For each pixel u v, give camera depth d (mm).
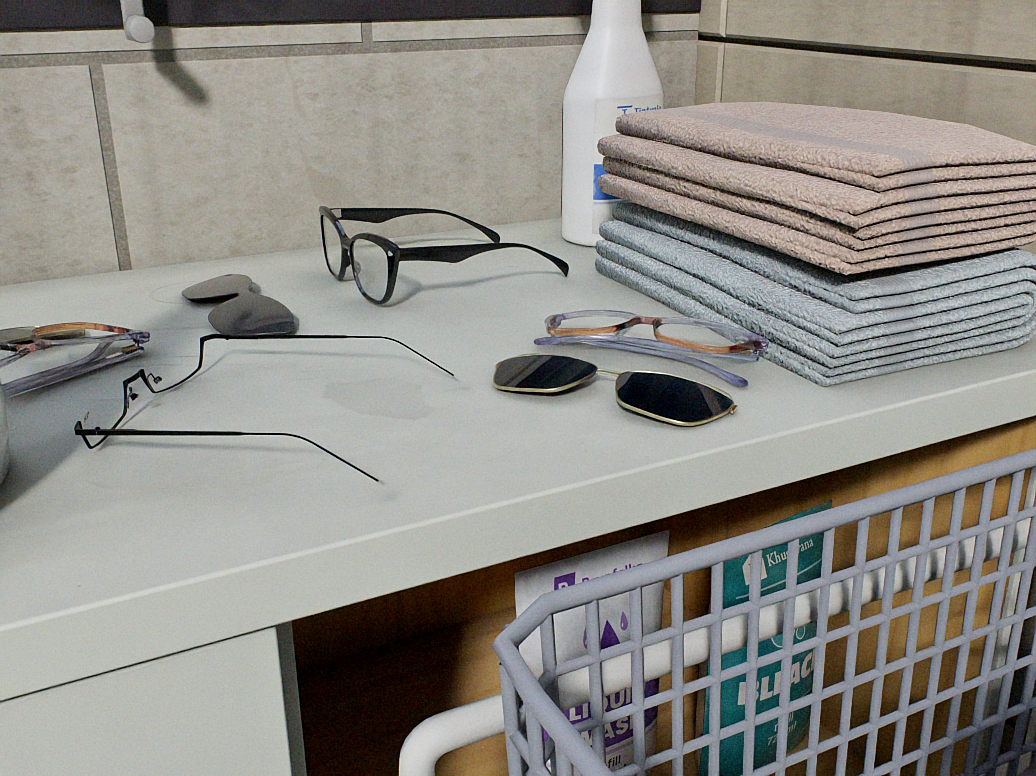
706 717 802
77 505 435
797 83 841
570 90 797
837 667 855
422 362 590
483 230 817
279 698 422
